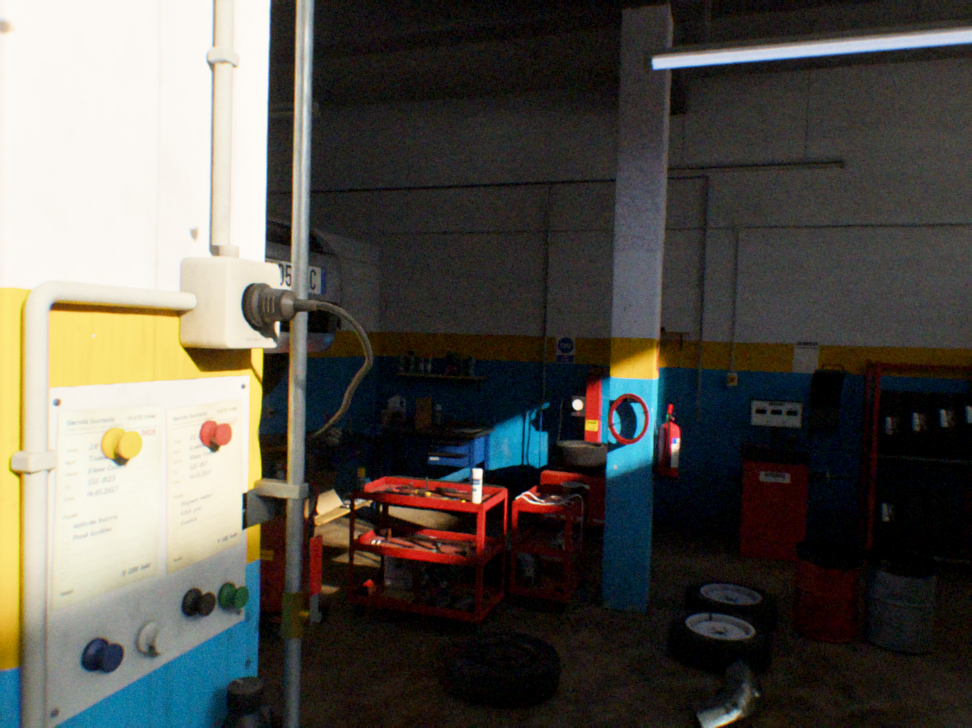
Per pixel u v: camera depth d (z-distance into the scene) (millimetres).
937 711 3759
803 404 6560
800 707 3758
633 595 5007
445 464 7447
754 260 6982
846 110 6696
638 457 4971
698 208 7130
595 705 3715
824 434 6831
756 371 7005
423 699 3723
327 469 7312
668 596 5340
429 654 4250
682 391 7227
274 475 6454
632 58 4901
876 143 6627
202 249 688
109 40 576
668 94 4990
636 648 4419
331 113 8372
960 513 6499
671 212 7212
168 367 652
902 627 4447
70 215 549
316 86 7651
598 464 6633
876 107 6619
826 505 6843
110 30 577
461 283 7930
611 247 7408
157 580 644
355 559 5989
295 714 772
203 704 716
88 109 560
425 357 8088
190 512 679
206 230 692
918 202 6535
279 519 4464
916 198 6539
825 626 4584
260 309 664
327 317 2947
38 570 514
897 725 3607
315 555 755
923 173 6516
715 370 7123
